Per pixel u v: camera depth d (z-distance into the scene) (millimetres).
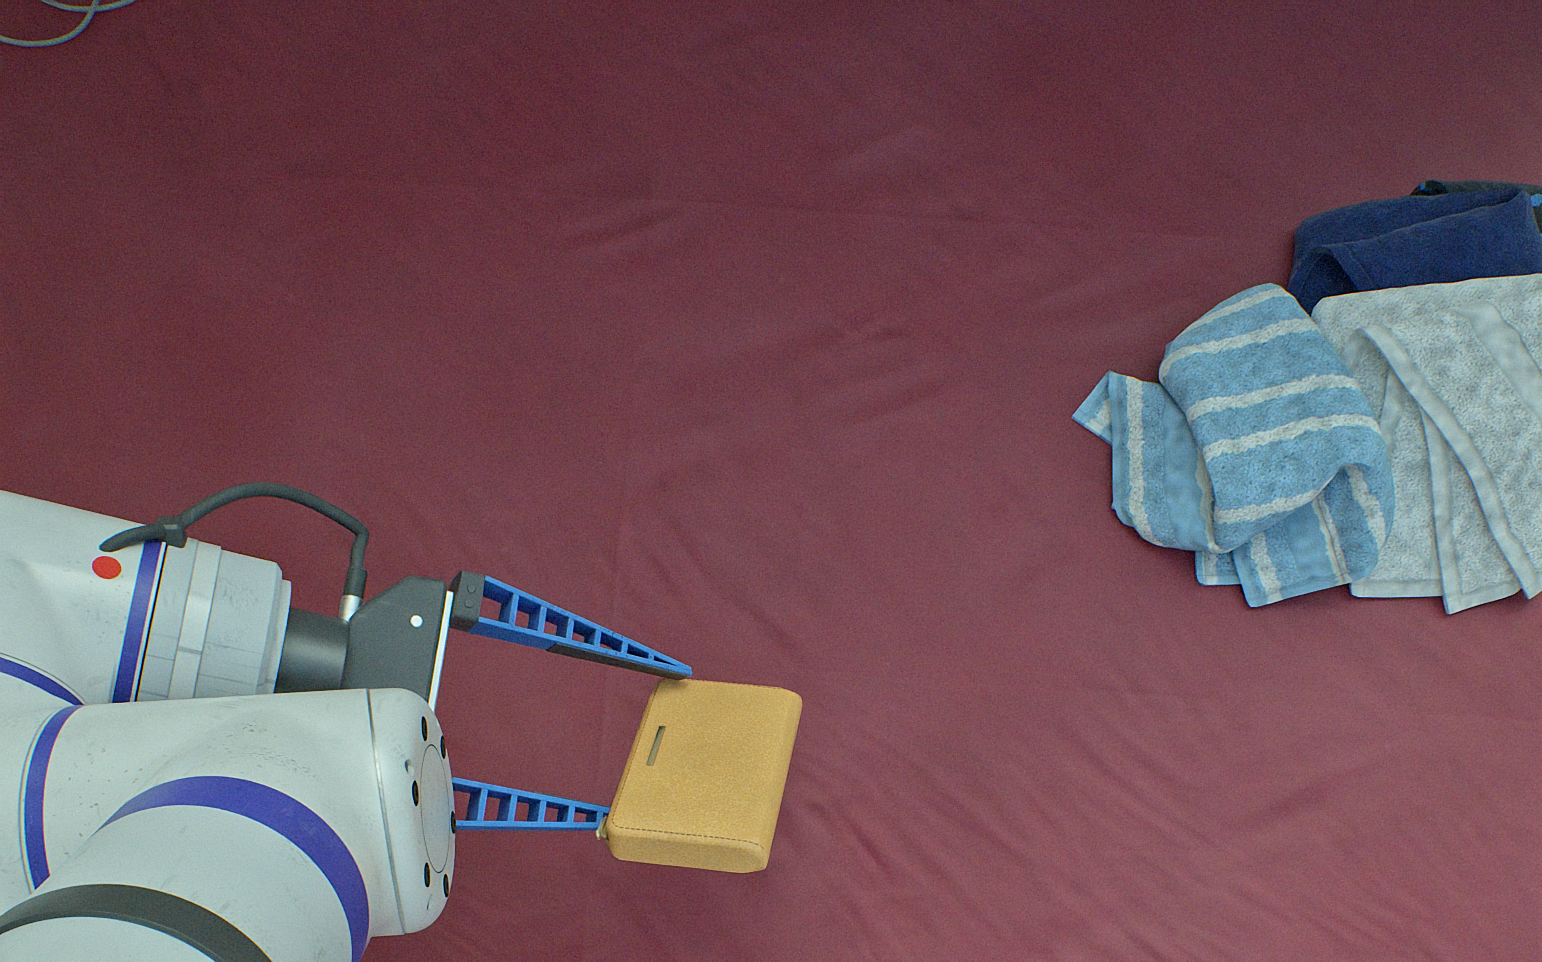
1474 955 901
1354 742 923
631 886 905
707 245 979
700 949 899
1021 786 917
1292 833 913
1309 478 877
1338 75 1003
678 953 898
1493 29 1010
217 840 444
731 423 957
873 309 972
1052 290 975
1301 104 999
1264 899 906
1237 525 892
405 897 549
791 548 943
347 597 701
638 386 962
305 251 977
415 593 701
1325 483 879
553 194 985
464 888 904
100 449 952
